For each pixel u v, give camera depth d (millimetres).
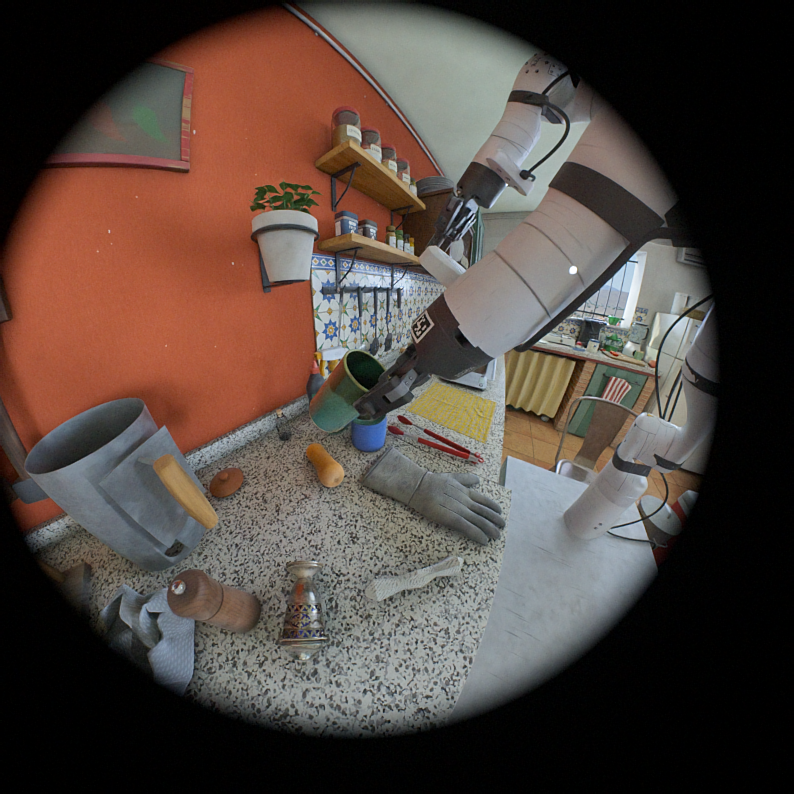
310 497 367
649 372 845
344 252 600
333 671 115
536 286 86
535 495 376
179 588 98
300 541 282
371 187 587
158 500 185
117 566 166
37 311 136
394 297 987
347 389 233
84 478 118
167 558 197
